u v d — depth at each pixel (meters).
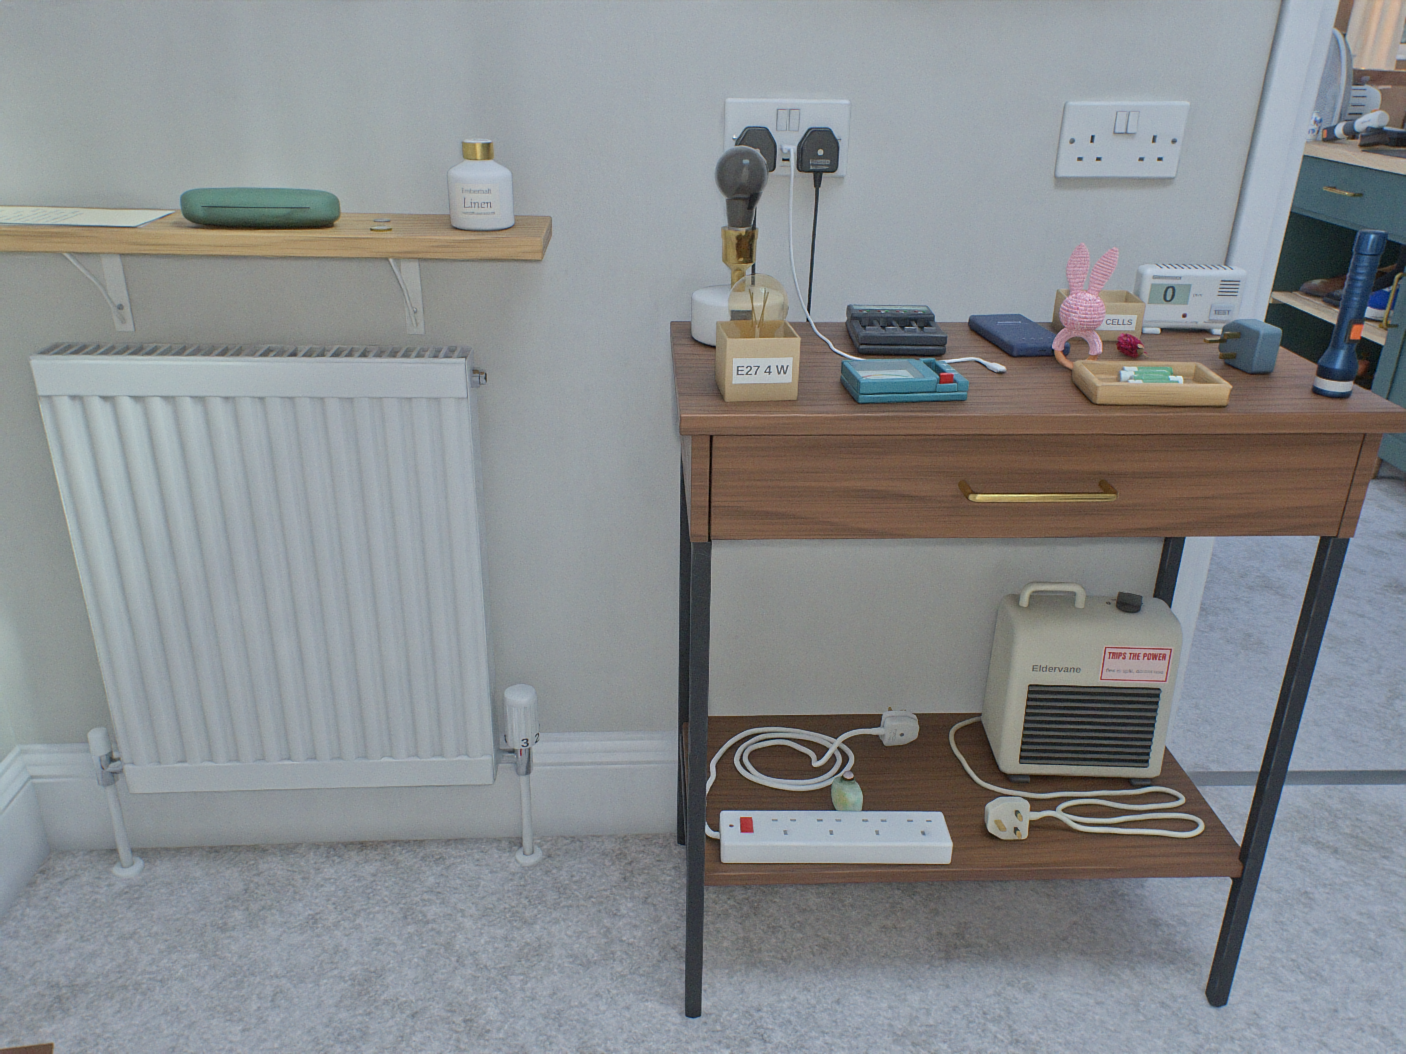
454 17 1.267
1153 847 1.381
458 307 1.396
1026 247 1.404
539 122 1.315
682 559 1.498
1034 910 1.584
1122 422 1.096
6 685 1.572
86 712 1.596
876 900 1.594
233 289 1.373
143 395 1.323
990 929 1.549
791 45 1.297
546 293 1.395
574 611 1.575
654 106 1.315
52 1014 1.401
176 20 1.255
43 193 1.319
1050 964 1.496
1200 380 1.161
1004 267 1.413
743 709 1.655
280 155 1.315
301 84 1.286
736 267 1.276
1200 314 1.364
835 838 1.336
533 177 1.339
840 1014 1.413
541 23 1.274
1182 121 1.346
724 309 1.258
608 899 1.586
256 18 1.258
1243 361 1.225
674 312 1.413
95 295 1.368
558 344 1.421
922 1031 1.393
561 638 1.591
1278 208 1.388
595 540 1.533
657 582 1.563
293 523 1.398
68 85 1.276
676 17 1.279
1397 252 3.523
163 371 1.313
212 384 1.322
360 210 1.344
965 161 1.359
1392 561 2.641
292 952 1.492
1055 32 1.307
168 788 1.542
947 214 1.383
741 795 1.454
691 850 1.297
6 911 1.556
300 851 1.668
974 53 1.311
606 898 1.588
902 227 1.386
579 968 1.472
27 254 1.345
